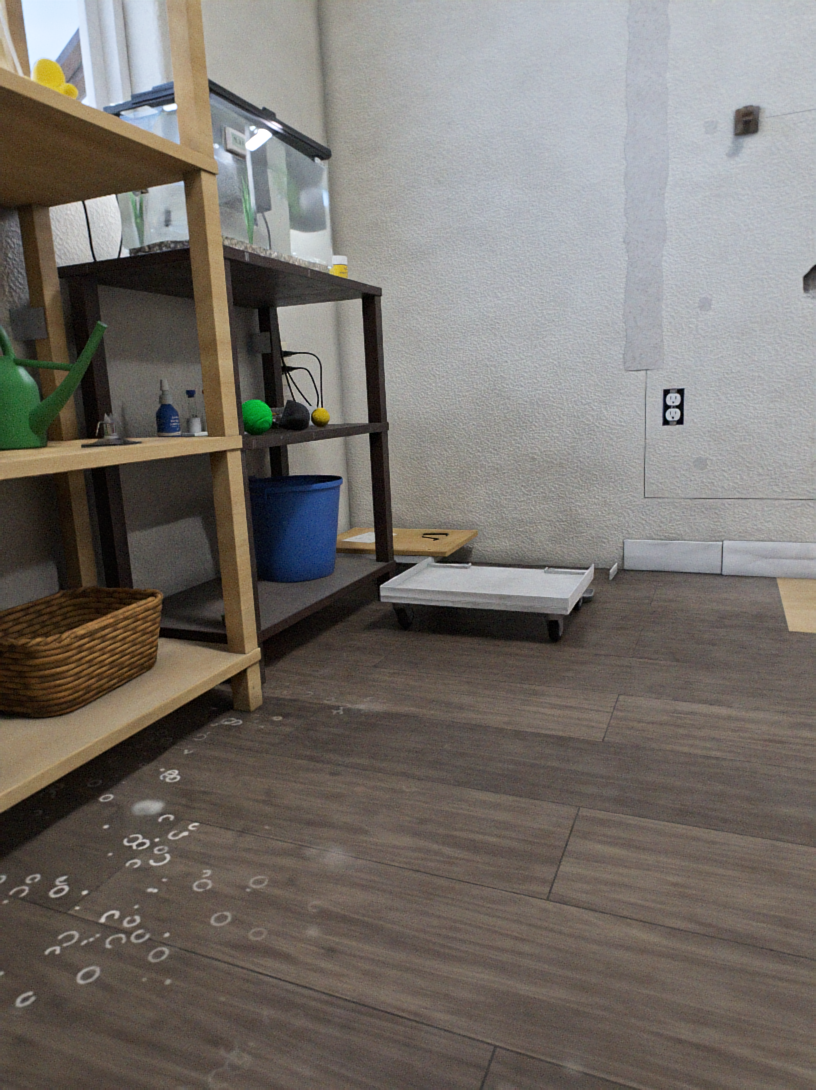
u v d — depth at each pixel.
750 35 1.716
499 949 0.675
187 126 1.057
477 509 2.199
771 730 1.073
